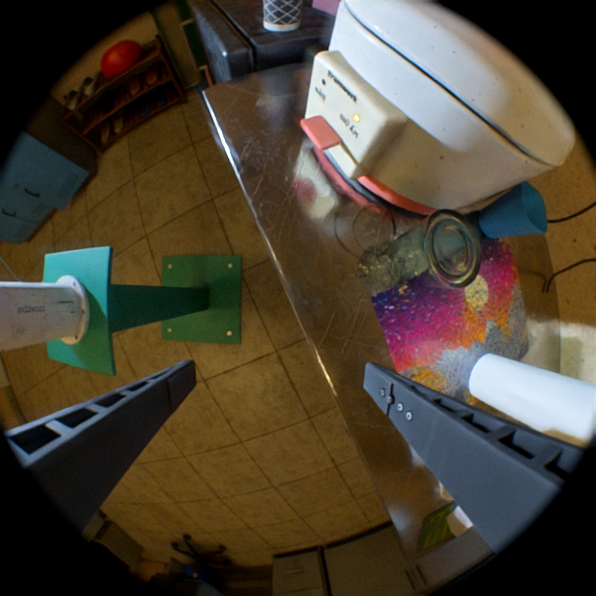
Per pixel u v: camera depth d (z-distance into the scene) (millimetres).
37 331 178
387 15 60
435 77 79
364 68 109
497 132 88
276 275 1047
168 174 994
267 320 1048
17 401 890
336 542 1113
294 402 1065
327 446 1084
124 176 970
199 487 1039
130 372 1002
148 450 1013
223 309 1021
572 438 82
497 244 272
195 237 1016
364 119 136
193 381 92
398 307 261
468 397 274
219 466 1046
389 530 1019
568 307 269
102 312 287
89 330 285
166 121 977
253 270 1039
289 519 1085
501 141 90
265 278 1043
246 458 1055
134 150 968
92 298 285
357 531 1127
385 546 889
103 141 865
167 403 67
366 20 71
